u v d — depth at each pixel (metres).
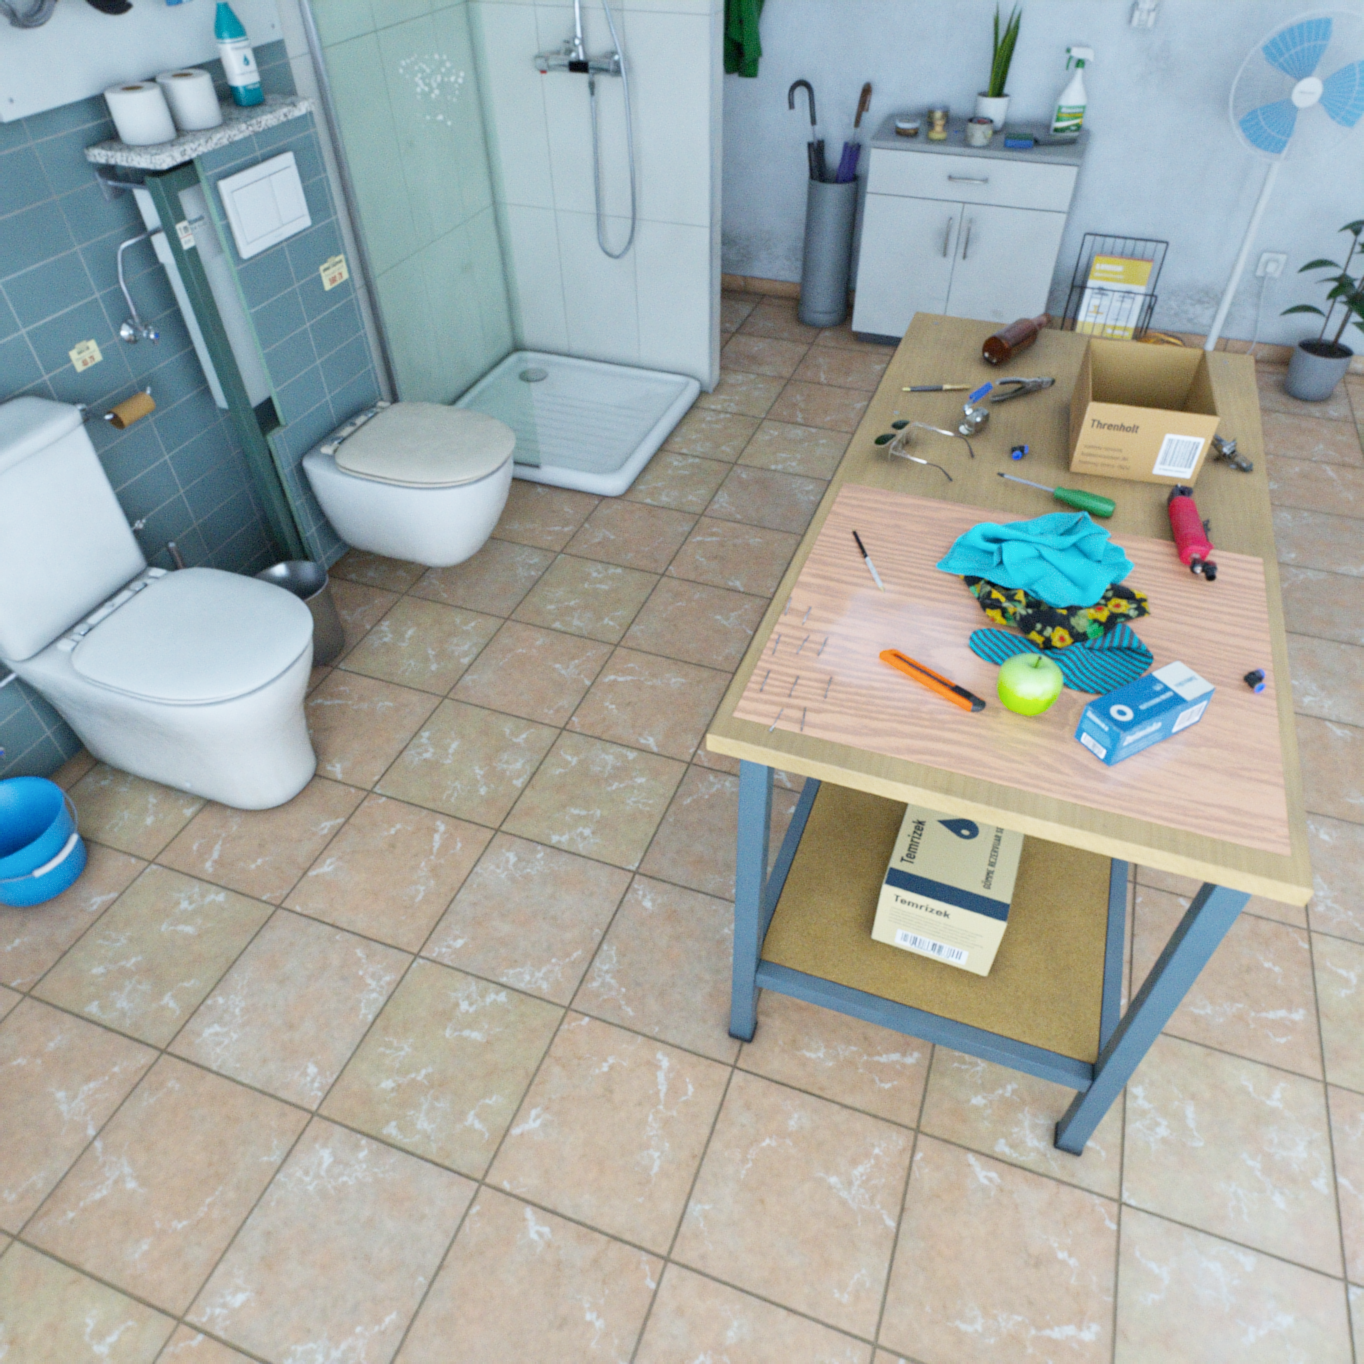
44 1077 1.771
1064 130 3.466
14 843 2.126
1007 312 3.694
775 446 3.402
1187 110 3.427
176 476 2.447
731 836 2.158
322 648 2.552
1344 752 2.326
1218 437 1.686
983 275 3.638
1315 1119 1.697
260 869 2.104
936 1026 1.574
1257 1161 1.647
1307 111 3.018
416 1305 1.502
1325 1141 1.670
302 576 2.585
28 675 2.013
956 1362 1.443
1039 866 1.800
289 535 2.648
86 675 1.908
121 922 2.010
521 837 2.163
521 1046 1.807
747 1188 1.622
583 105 3.172
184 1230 1.583
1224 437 1.756
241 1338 1.473
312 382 2.558
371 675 2.554
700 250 3.351
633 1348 1.459
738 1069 1.771
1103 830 1.110
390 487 2.471
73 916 2.021
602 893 2.051
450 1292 1.515
